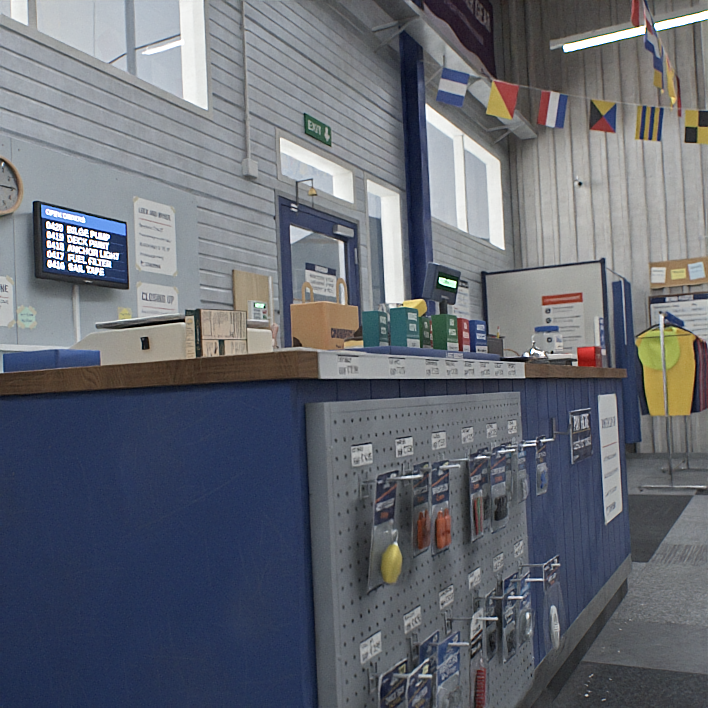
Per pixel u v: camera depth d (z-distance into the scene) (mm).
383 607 1202
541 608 2082
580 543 2519
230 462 1104
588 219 9474
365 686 1138
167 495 1154
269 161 5097
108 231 3664
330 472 1083
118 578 1195
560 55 9657
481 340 1907
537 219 9750
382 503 1139
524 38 9873
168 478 1154
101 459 1212
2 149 3281
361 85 6345
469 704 1367
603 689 2279
